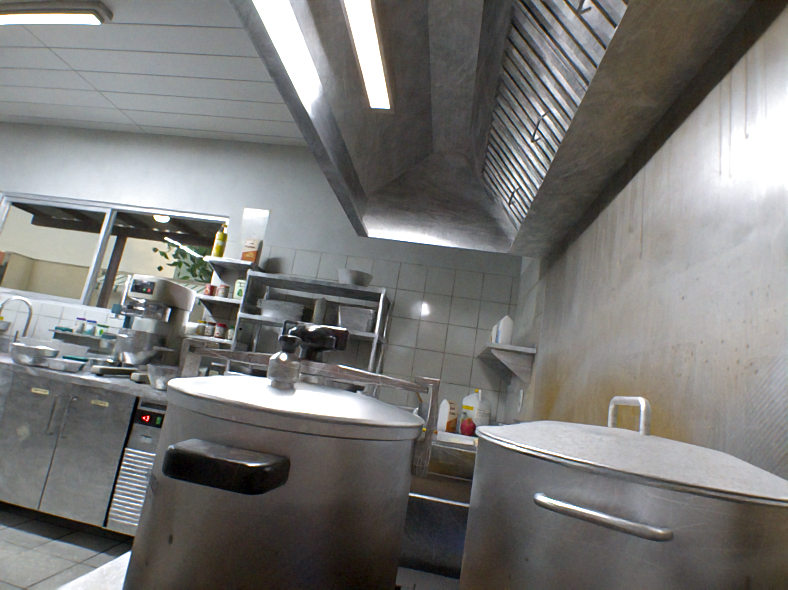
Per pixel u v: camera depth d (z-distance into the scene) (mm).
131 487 2227
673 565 278
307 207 3193
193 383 389
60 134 3585
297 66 1191
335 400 393
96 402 2342
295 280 2668
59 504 2251
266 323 2812
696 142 810
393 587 413
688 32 756
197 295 2887
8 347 3219
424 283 2979
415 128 1947
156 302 2728
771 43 624
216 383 392
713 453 354
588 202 1445
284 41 1094
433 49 1550
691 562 275
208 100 2881
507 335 2238
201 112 3043
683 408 733
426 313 2936
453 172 2213
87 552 2181
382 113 1710
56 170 3516
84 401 2351
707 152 768
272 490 331
